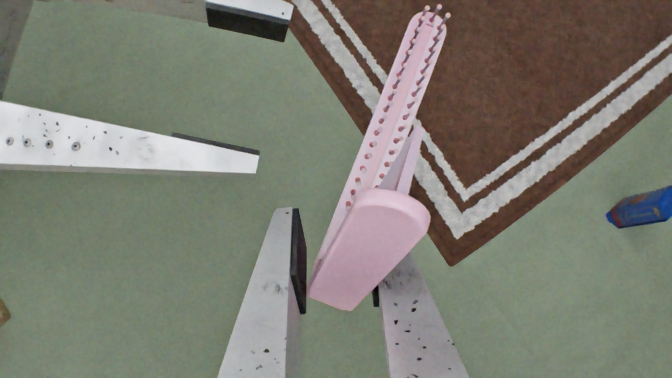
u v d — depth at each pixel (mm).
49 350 524
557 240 512
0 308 521
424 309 135
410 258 152
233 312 520
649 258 501
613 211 496
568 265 507
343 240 121
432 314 133
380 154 215
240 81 557
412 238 108
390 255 119
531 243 513
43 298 534
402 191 105
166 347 518
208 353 515
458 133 531
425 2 556
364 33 554
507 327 501
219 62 562
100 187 549
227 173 180
